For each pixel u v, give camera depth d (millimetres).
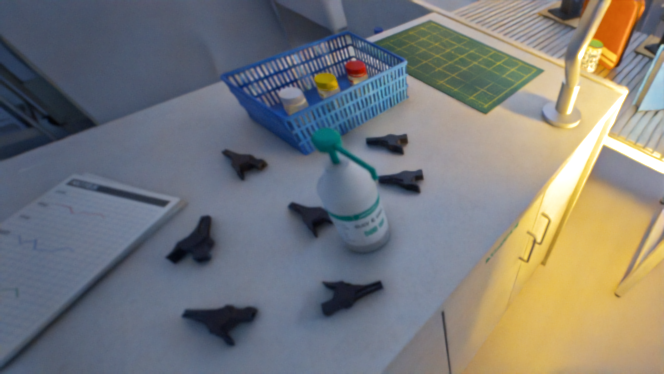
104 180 518
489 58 912
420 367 642
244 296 439
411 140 669
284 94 605
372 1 1211
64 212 470
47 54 1412
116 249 446
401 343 425
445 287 480
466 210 574
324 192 395
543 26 1527
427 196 583
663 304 1689
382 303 455
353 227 439
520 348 1469
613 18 1229
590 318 1595
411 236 528
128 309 412
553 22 1569
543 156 686
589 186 2163
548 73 904
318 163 601
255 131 633
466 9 1548
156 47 1678
